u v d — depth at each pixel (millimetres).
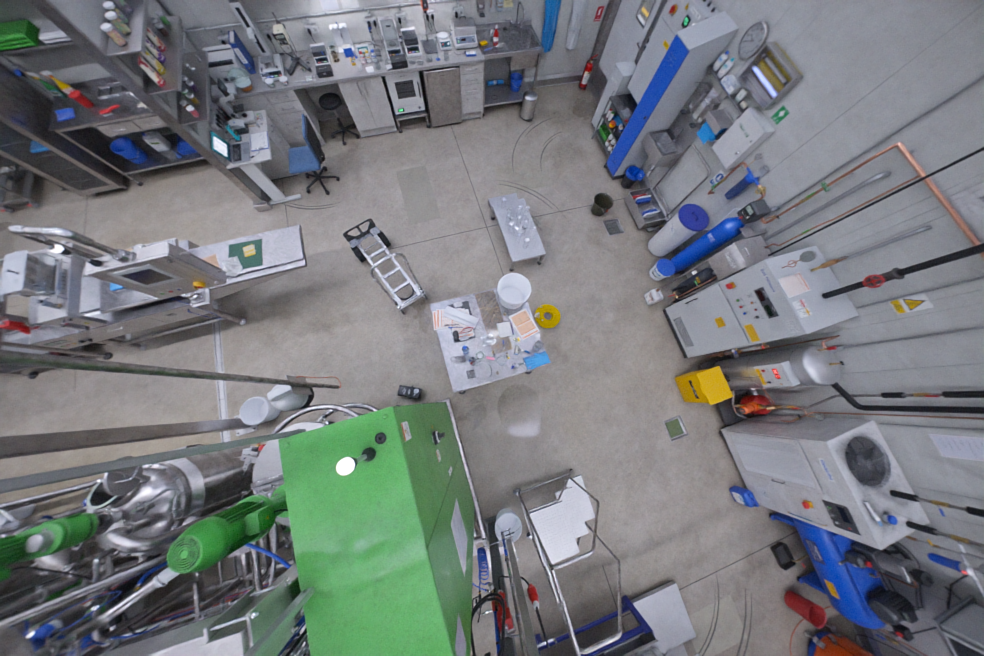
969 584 2144
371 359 3450
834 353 2653
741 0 2542
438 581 1019
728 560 3148
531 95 4274
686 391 3499
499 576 1928
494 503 3140
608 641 1582
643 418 3504
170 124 2608
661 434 3469
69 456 2927
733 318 2870
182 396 3176
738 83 2760
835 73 2124
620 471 3323
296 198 3922
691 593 3036
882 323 2275
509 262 3922
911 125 1856
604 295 3900
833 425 2591
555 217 4171
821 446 2400
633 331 3794
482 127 4527
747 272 2614
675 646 2821
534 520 2512
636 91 3772
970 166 1685
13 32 2523
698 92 3118
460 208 4092
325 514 1010
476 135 4474
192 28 3014
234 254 2771
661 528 3190
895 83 1867
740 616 3007
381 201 4031
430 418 1852
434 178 4198
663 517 3223
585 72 4665
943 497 2176
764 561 3170
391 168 4192
